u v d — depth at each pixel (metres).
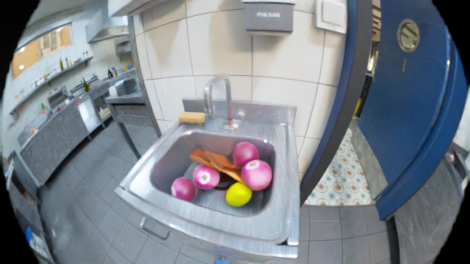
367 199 0.882
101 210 0.842
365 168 1.116
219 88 0.445
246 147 0.359
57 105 1.138
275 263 0.647
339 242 0.662
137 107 0.722
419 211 0.262
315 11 0.230
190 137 0.441
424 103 0.341
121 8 0.207
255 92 0.423
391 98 0.759
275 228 0.195
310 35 0.280
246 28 0.233
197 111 0.497
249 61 0.370
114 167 1.329
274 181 0.277
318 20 0.233
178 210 0.224
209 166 0.358
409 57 0.407
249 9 0.206
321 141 0.451
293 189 0.247
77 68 1.461
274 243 0.169
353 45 0.221
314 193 1.068
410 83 0.473
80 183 1.024
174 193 0.317
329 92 0.354
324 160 0.437
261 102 0.426
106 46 2.019
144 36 0.375
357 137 1.397
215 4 0.284
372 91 1.082
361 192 0.963
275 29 0.221
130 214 0.895
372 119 1.095
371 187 0.926
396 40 0.501
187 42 0.370
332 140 0.383
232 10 0.288
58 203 0.639
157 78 0.476
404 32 1.503
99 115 1.931
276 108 0.415
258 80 0.397
